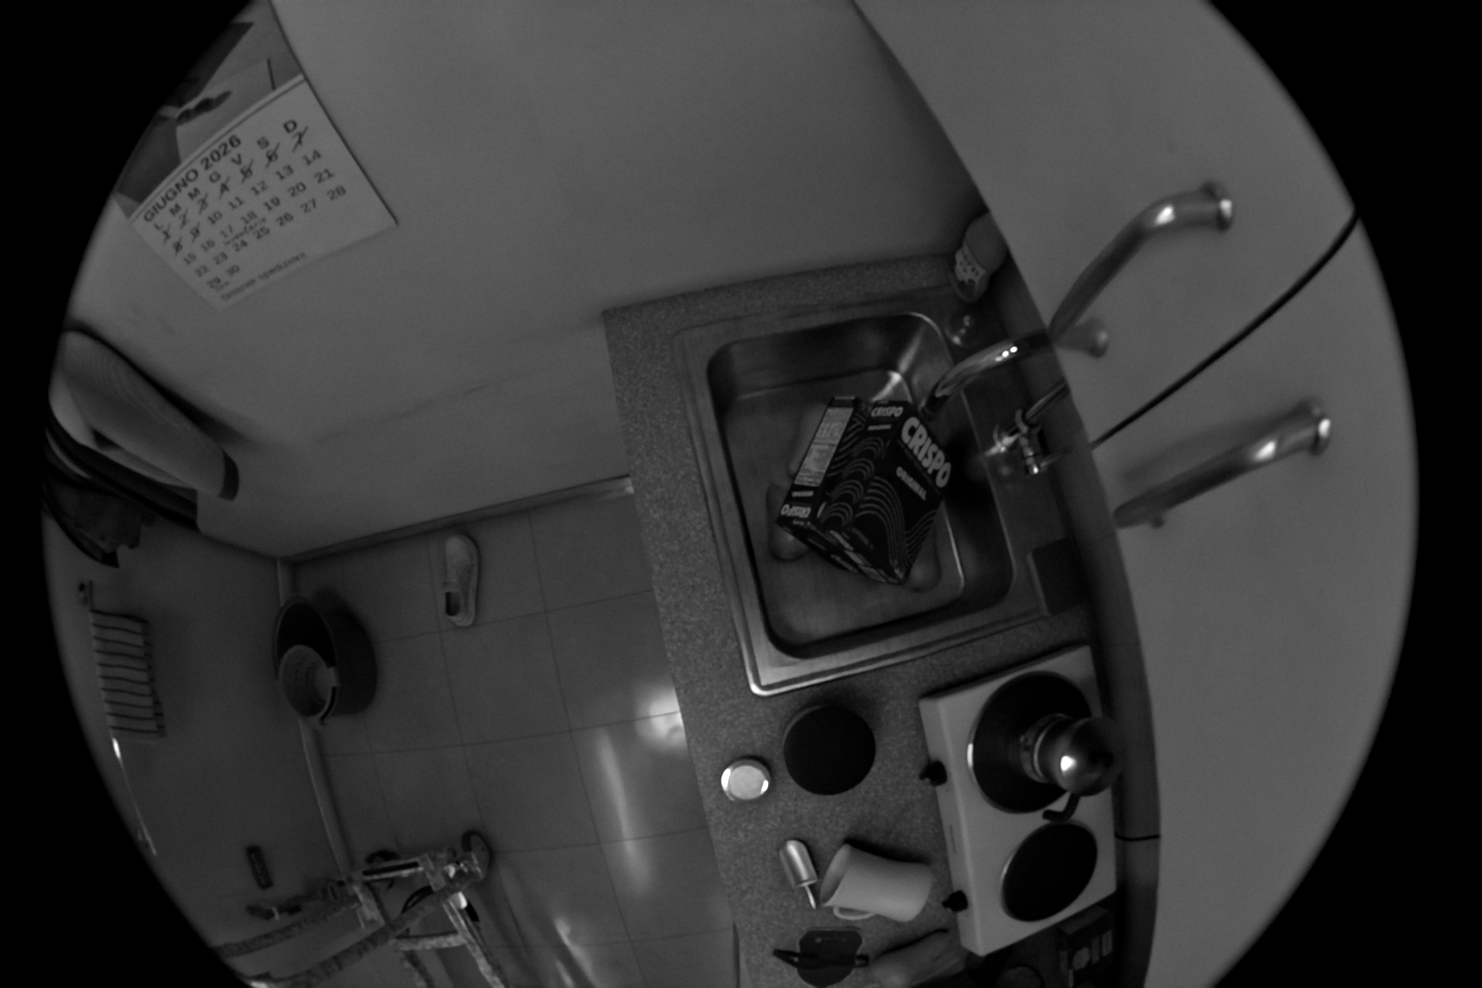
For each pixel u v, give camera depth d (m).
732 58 0.521
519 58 0.456
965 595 0.986
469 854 1.431
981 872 0.678
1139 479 0.284
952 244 0.941
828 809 0.770
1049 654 0.796
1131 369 0.271
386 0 0.323
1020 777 0.699
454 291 0.783
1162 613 0.277
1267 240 0.148
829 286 0.946
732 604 0.832
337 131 0.448
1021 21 0.240
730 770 0.767
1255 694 0.197
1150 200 0.214
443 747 1.627
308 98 0.385
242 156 0.400
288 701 1.385
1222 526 0.221
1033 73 0.256
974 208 0.847
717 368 0.958
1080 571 0.840
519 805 1.591
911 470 0.902
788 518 0.907
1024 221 0.330
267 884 1.032
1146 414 0.267
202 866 0.790
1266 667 0.190
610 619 1.719
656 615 1.721
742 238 0.838
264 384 0.813
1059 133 0.261
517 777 1.611
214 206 0.437
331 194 0.525
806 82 0.569
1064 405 0.812
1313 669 0.154
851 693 0.807
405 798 1.584
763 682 0.810
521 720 1.651
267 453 1.027
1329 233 0.105
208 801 0.967
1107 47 0.187
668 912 1.517
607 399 1.248
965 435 0.919
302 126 0.414
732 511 0.863
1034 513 0.859
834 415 0.946
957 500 0.989
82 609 0.661
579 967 1.462
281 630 1.476
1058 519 0.855
